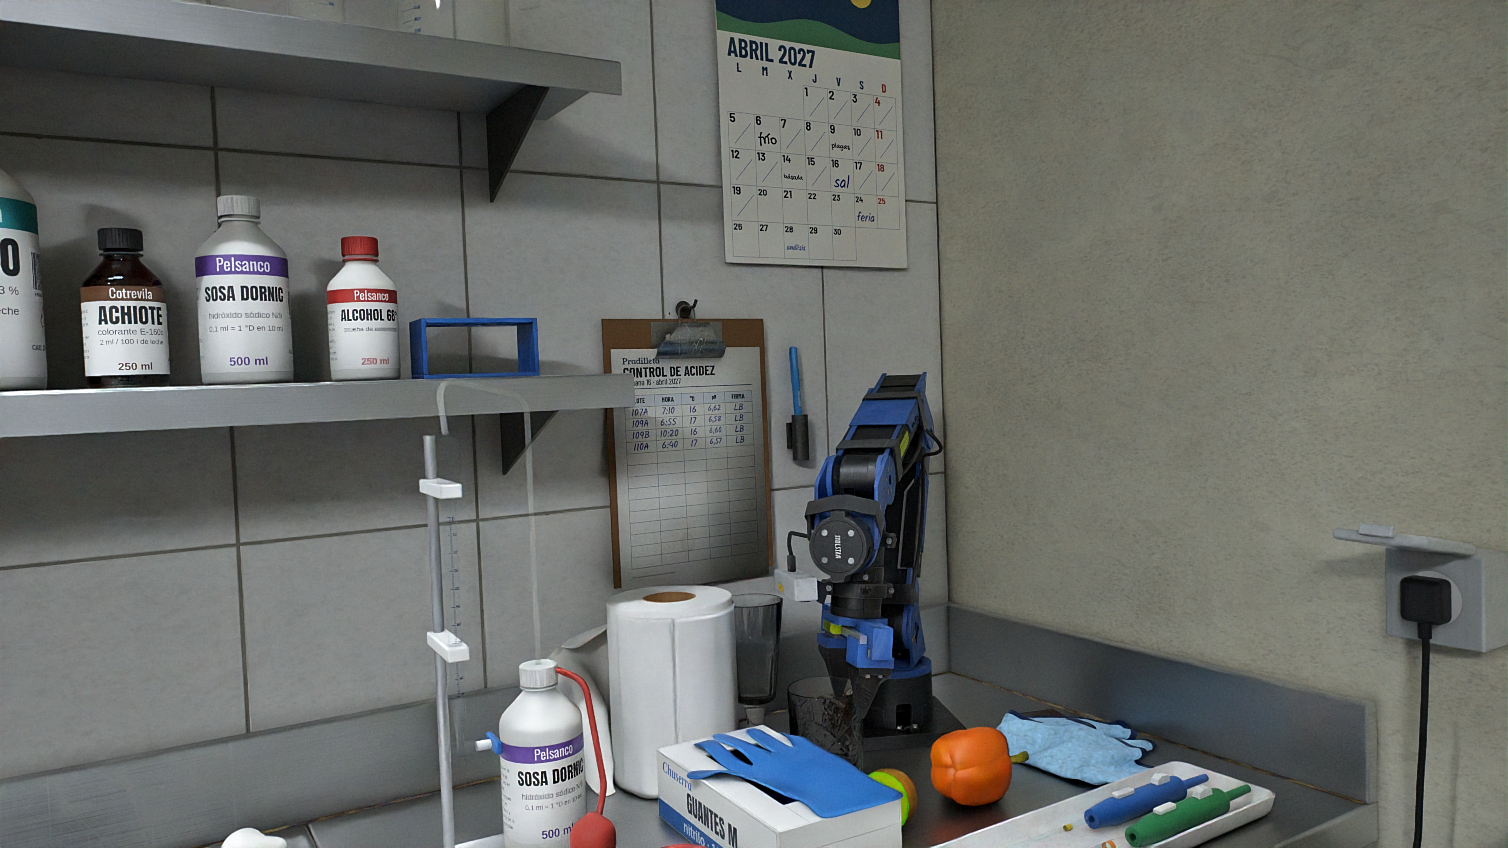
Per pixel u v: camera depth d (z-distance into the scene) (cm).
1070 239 133.7
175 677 103.7
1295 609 110.7
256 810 105.8
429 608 116.5
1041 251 137.9
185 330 103.7
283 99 108.0
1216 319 116.7
